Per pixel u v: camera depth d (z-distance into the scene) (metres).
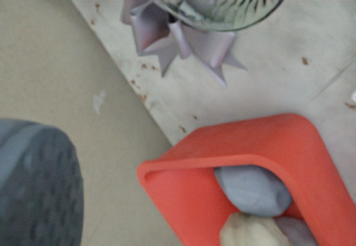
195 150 0.348
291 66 0.309
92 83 0.457
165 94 0.409
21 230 0.059
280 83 0.324
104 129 0.457
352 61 0.280
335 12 0.266
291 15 0.285
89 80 0.455
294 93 0.322
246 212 0.357
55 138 0.068
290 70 0.312
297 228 0.377
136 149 0.480
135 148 0.479
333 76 0.295
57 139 0.068
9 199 0.054
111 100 0.469
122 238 0.448
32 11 0.426
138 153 0.481
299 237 0.370
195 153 0.341
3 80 0.395
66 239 0.077
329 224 0.306
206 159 0.307
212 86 0.367
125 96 0.483
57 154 0.070
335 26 0.272
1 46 0.399
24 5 0.421
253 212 0.354
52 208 0.068
